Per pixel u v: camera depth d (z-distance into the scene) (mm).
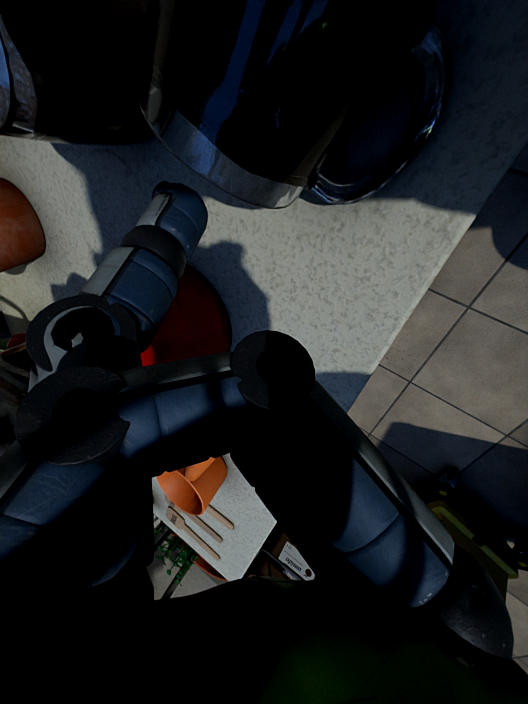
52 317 67
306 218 200
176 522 557
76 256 352
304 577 1682
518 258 844
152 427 53
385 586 53
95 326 67
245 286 249
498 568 1122
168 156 232
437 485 1183
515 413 1021
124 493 56
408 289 188
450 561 54
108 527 52
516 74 132
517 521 1190
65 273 381
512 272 863
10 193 338
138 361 77
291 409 59
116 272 76
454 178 155
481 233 858
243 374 60
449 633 50
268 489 77
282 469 60
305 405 60
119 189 273
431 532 55
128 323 70
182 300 249
